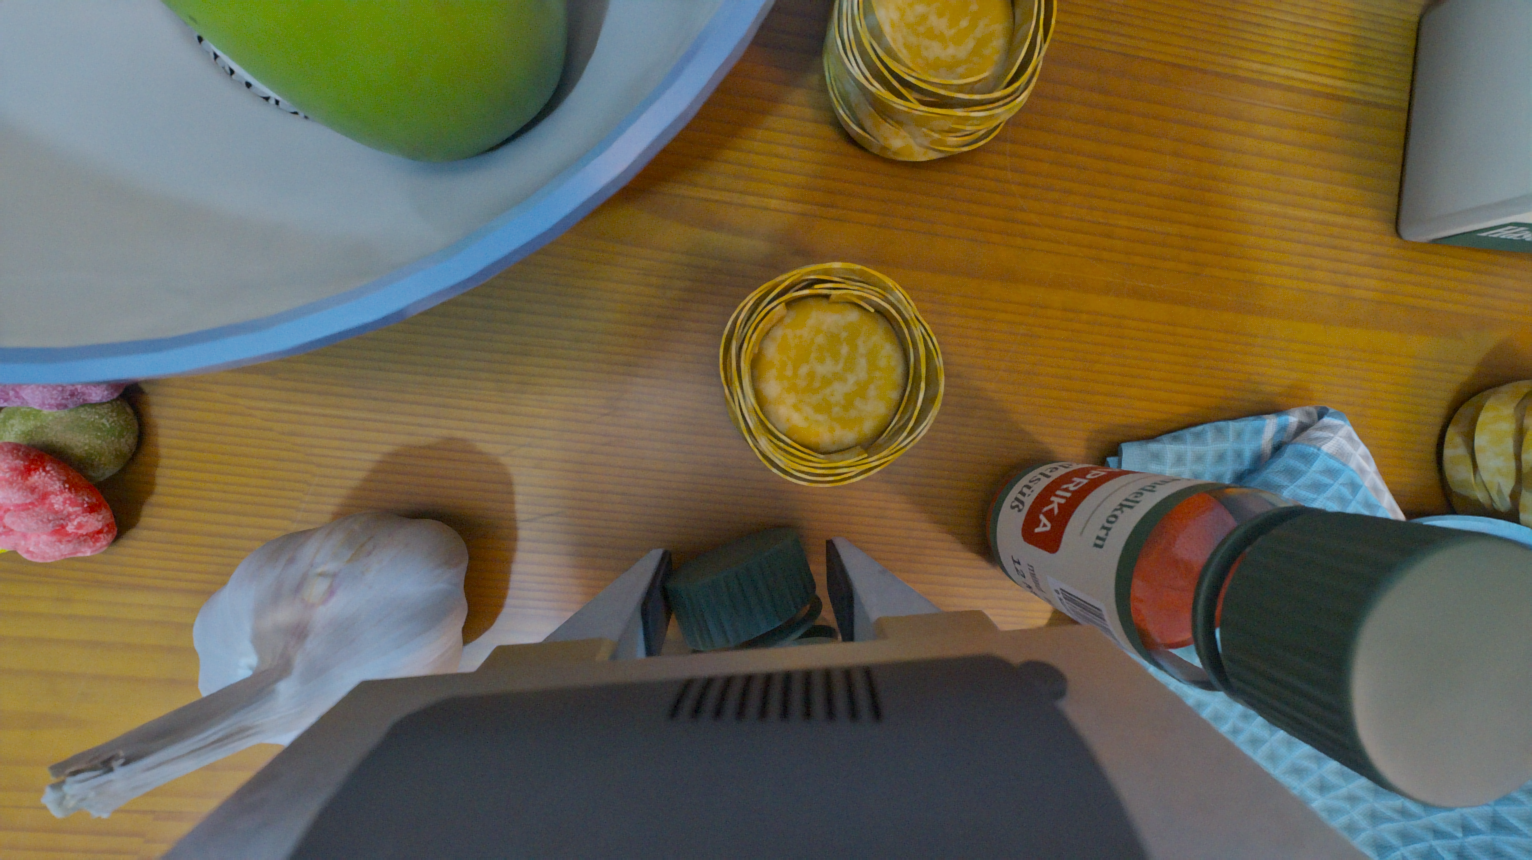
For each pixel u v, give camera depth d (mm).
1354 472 148
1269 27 165
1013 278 161
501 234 70
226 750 93
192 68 125
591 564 154
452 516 149
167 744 85
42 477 121
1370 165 170
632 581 123
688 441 154
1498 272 177
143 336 74
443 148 108
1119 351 166
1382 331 174
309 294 87
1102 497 116
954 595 165
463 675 71
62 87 112
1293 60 166
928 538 163
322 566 110
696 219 151
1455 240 166
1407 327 175
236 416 143
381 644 113
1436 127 162
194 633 109
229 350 68
